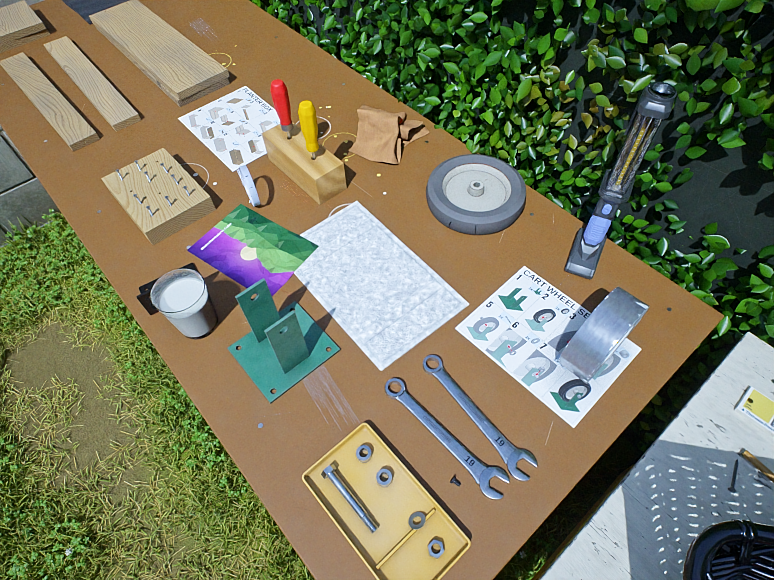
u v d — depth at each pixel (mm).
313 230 990
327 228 992
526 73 974
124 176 1042
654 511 690
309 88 1266
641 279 910
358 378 812
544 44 866
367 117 1101
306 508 703
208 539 1355
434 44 1061
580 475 719
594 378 802
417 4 1066
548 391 792
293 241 974
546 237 971
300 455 744
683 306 875
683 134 825
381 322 866
